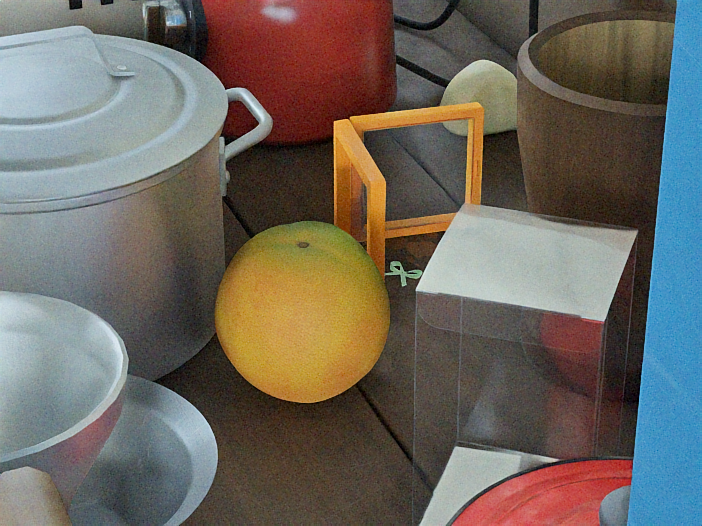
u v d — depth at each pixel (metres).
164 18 1.277
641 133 0.923
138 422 0.929
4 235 0.954
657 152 0.928
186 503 0.853
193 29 1.270
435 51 1.454
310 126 1.283
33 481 0.571
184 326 1.036
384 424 1.011
